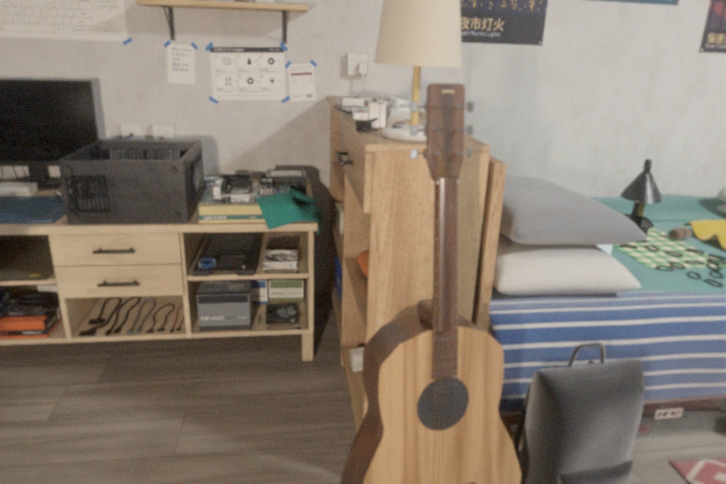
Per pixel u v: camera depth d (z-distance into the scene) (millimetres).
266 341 2144
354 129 1361
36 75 2107
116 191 1682
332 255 2499
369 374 1089
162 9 2090
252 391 1832
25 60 2084
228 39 2158
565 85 2408
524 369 1402
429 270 1276
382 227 1224
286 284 2134
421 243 1250
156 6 2053
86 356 1999
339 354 2071
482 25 2271
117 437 1596
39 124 2024
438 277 1021
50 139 2047
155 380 1872
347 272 1869
